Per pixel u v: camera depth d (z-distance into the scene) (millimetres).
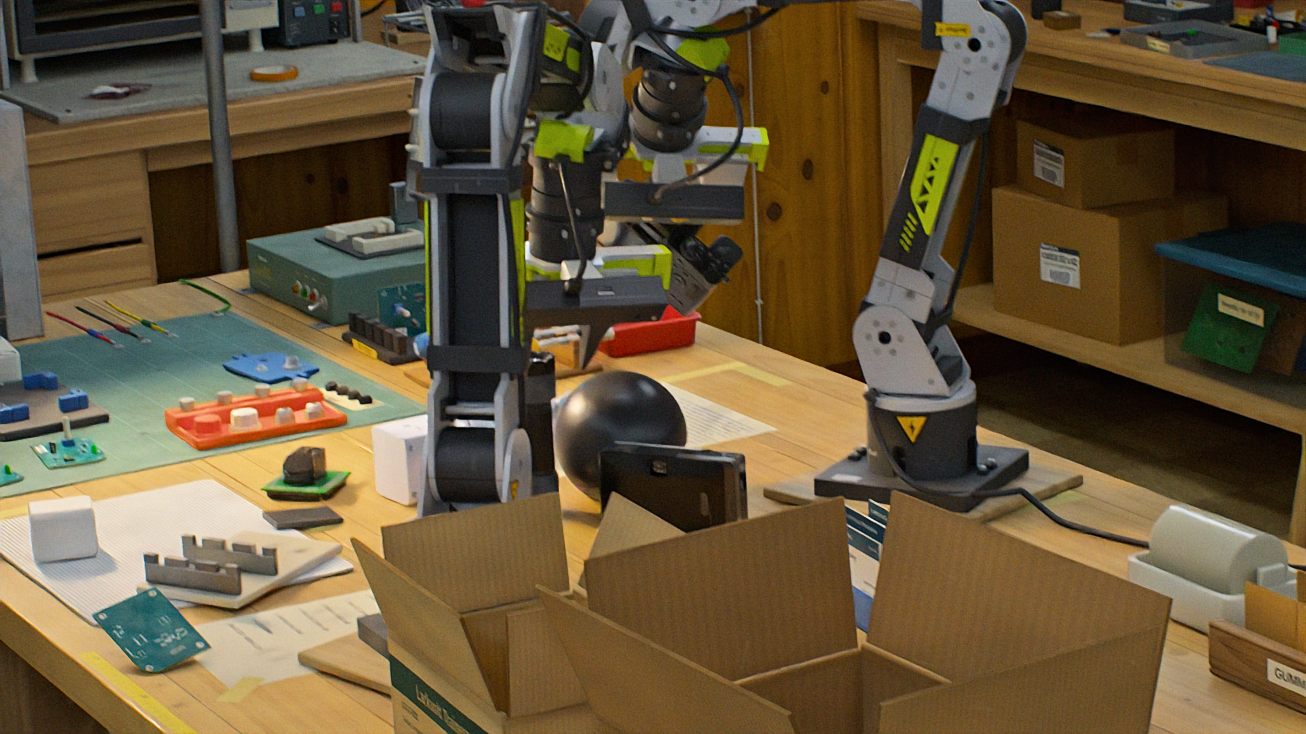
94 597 2528
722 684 1687
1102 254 5736
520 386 2325
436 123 2298
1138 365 5622
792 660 1968
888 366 2653
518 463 2335
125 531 2691
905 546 1965
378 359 3215
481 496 2330
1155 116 5342
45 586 2560
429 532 2180
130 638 2389
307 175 5520
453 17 2324
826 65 6026
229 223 3619
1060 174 5807
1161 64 5241
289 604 2502
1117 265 5707
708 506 2593
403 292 3243
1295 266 5364
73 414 3023
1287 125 5055
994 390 6268
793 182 6042
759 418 2946
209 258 5457
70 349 3303
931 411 2641
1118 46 5370
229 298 3497
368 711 2270
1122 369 5624
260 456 2901
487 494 2326
